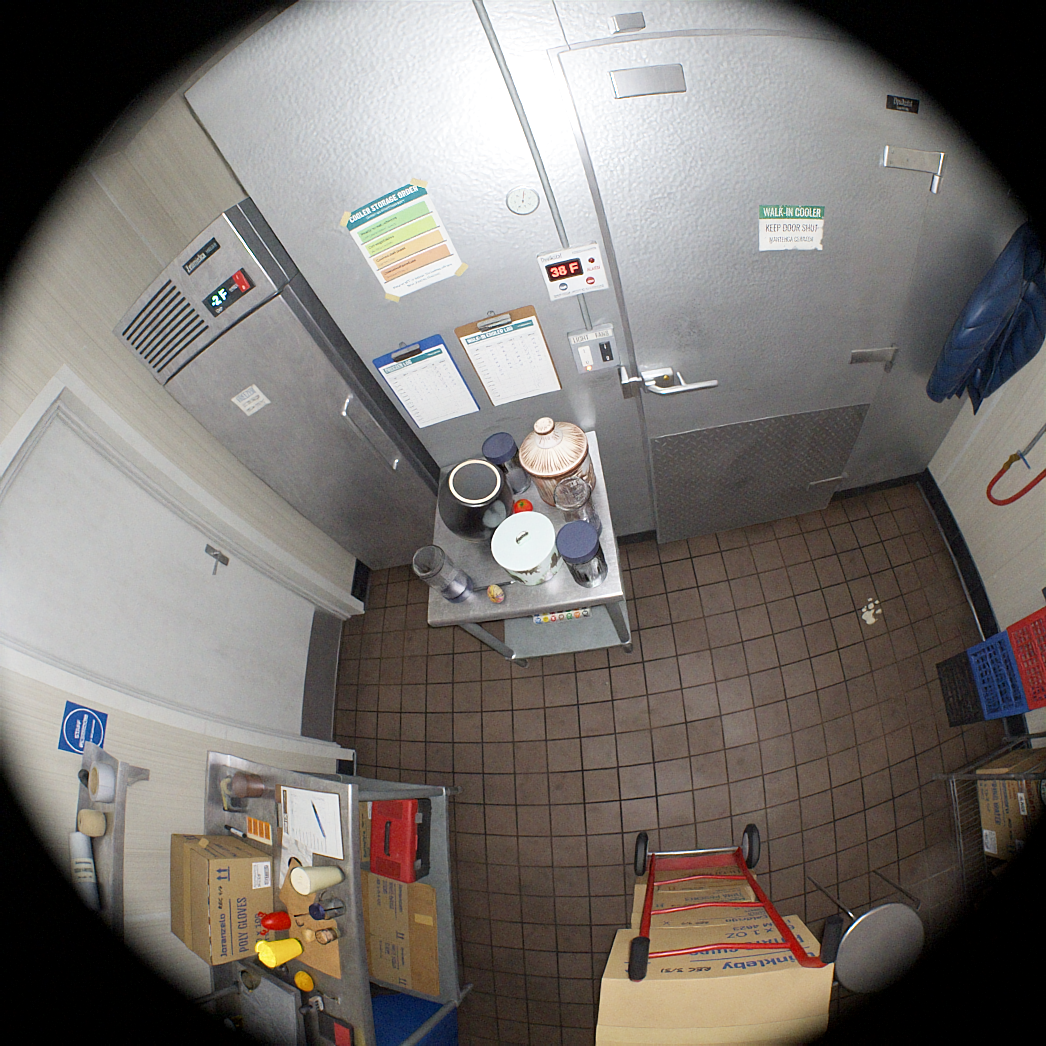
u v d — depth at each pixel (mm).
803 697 1455
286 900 794
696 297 925
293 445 1401
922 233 624
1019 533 924
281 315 939
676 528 1917
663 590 1931
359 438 1411
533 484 1366
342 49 370
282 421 1290
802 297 877
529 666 1935
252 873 786
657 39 374
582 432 1177
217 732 1156
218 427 1258
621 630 1472
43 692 540
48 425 720
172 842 710
